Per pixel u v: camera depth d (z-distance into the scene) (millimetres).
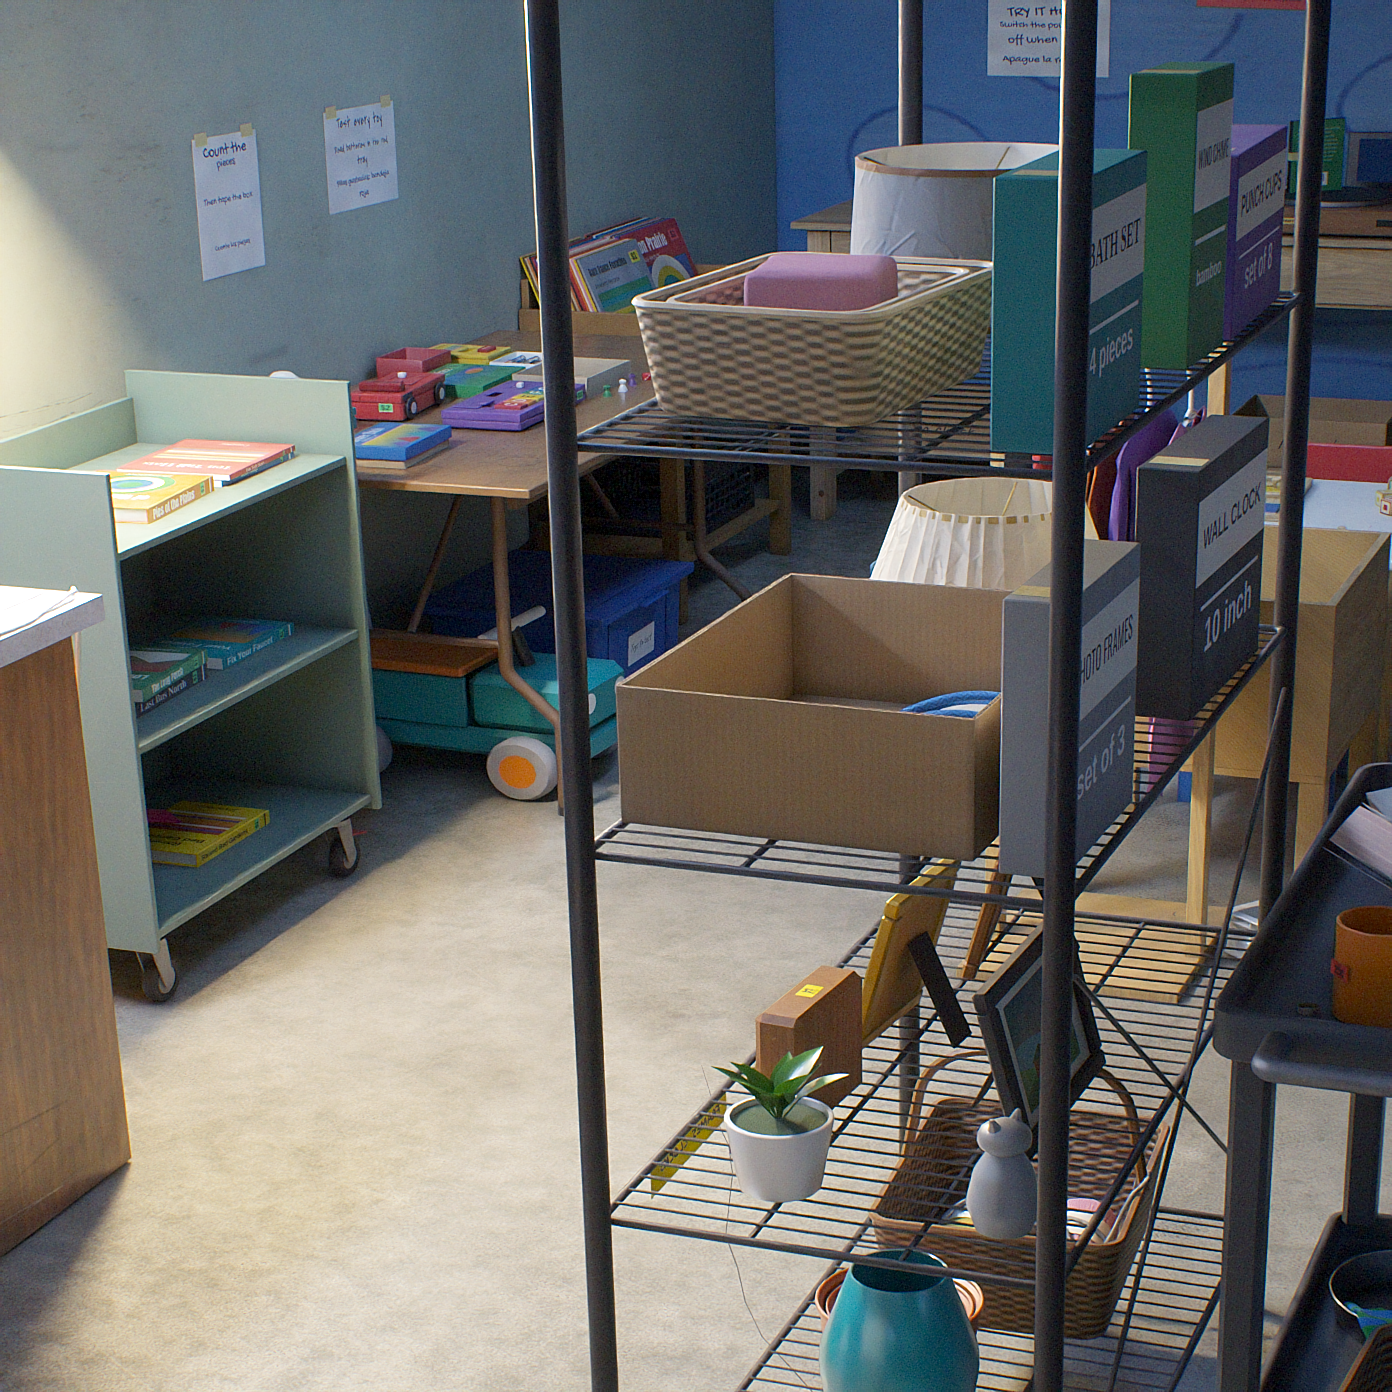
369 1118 4165
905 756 2536
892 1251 2877
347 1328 3596
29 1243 3824
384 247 5844
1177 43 7302
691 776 2621
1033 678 2445
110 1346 3565
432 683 5504
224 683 4668
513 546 6571
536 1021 4481
